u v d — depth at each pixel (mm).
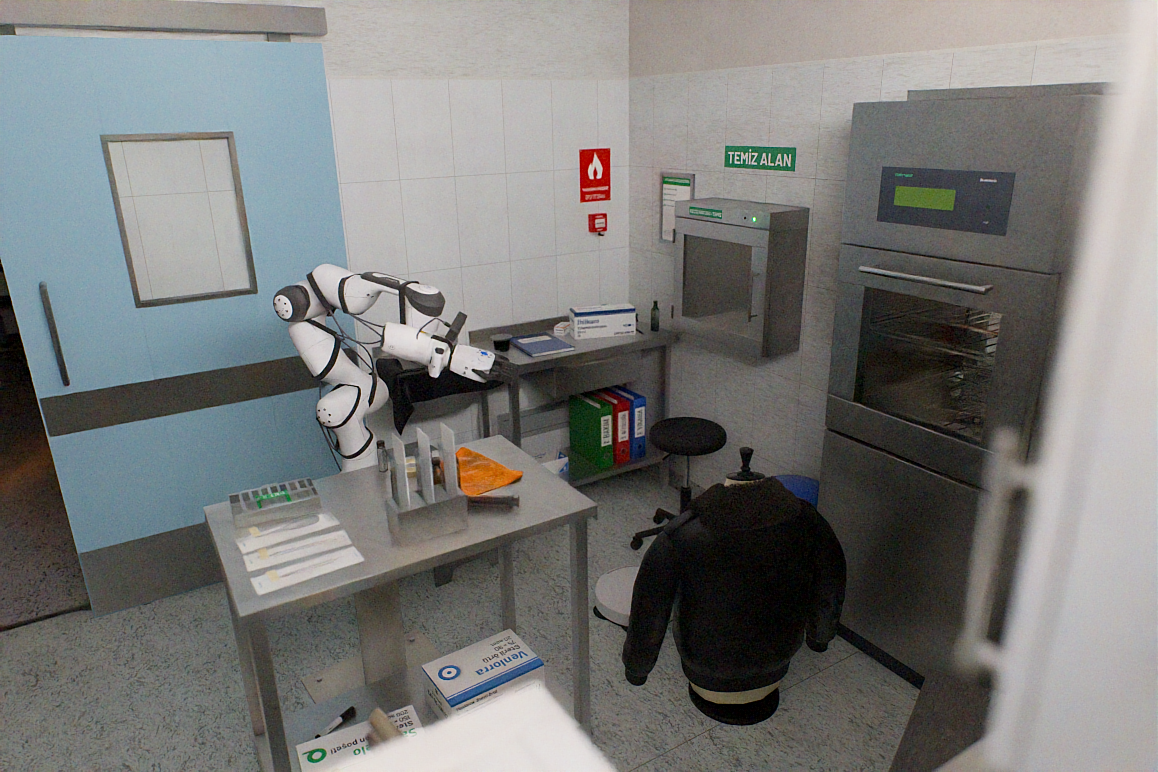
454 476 1850
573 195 3741
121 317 2833
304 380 3243
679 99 3447
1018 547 2243
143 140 2772
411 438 3637
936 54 2398
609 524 3696
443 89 3280
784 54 2901
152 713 2574
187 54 2723
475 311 3634
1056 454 404
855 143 2357
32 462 4527
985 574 486
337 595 1671
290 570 1723
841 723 2466
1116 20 1976
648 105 3639
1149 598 377
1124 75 347
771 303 2968
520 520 1917
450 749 639
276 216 3016
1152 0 333
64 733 2498
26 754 2417
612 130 3757
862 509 2601
